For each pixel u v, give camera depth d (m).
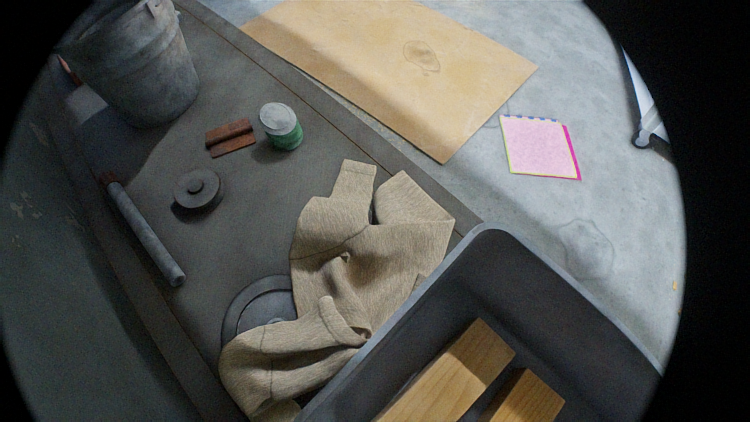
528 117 0.818
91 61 0.421
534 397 0.365
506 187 0.743
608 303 0.628
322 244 0.418
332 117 0.588
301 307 0.430
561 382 0.399
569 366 0.370
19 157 0.516
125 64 0.452
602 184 0.737
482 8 1.020
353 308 0.404
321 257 0.437
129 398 0.389
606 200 0.719
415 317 0.443
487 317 0.438
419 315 0.444
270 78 0.637
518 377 0.380
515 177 0.752
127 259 0.502
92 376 0.353
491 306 0.425
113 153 0.589
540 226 0.702
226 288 0.476
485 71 0.884
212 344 0.446
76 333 0.382
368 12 1.012
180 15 0.736
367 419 0.399
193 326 0.457
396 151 0.553
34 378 0.260
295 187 0.536
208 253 0.498
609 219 0.700
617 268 0.655
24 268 0.359
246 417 0.409
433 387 0.377
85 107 0.650
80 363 0.349
